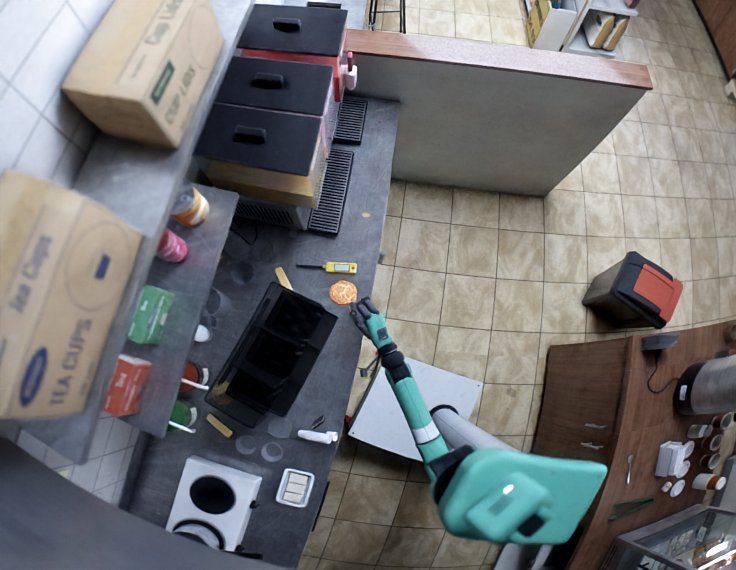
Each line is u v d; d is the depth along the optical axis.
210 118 1.118
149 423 0.715
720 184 1.852
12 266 0.455
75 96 0.684
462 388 1.436
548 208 2.134
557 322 1.728
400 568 1.007
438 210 2.272
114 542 0.302
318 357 1.146
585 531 0.509
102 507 0.399
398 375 0.998
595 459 0.792
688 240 1.734
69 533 0.278
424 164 2.179
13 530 0.216
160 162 0.758
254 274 1.382
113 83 0.657
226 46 0.916
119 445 0.875
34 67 0.639
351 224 1.446
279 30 1.293
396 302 1.997
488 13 3.142
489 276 1.980
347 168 1.578
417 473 1.398
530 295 1.860
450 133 1.850
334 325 1.199
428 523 1.185
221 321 1.290
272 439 1.017
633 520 0.427
